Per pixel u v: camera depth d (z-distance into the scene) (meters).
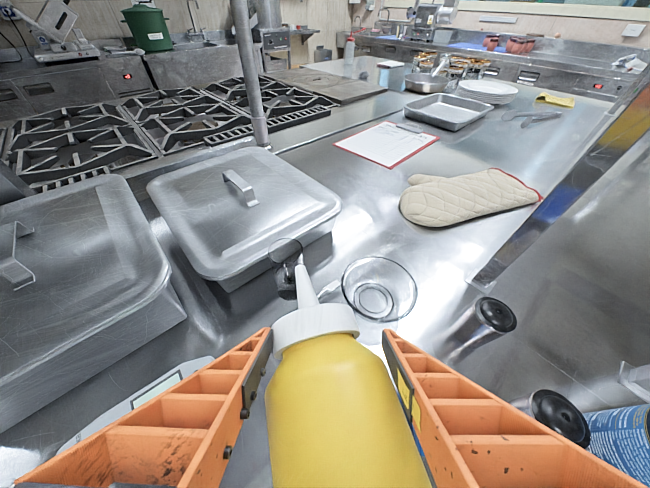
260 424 0.247
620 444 0.191
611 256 0.441
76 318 0.221
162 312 0.281
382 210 0.529
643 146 0.795
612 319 0.352
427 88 1.171
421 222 0.483
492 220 0.509
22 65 1.771
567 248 0.454
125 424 0.066
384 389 0.101
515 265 0.423
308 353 0.109
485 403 0.072
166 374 0.255
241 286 0.364
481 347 0.304
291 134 0.805
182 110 0.943
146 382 0.272
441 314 0.335
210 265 0.308
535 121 0.901
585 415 0.238
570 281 0.400
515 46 2.191
